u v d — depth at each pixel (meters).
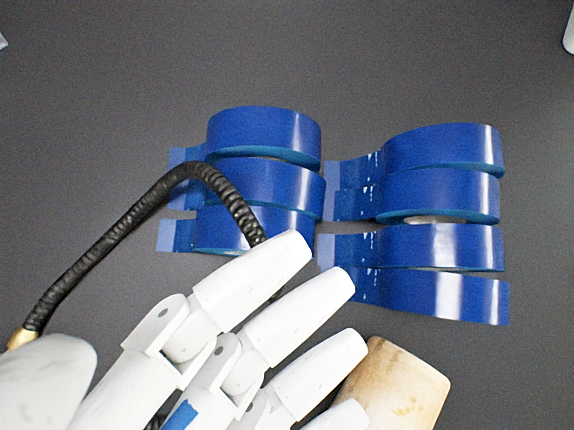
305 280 0.346
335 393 0.330
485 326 0.348
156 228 0.348
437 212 0.278
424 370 0.269
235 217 0.242
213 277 0.089
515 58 0.400
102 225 0.346
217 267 0.344
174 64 0.378
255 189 0.259
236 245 0.252
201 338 0.087
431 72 0.392
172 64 0.378
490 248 0.264
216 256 0.346
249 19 0.391
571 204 0.374
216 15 0.390
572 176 0.379
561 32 0.409
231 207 0.243
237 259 0.091
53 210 0.346
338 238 0.353
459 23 0.404
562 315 0.353
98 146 0.359
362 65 0.389
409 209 0.276
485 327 0.348
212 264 0.345
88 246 0.341
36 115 0.361
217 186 0.250
